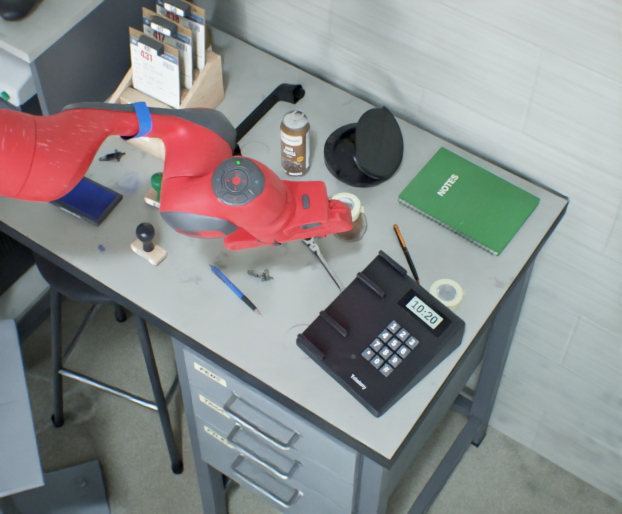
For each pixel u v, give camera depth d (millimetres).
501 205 1958
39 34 1886
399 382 1718
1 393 1934
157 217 1955
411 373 1720
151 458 2678
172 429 2724
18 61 2014
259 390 1786
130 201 1976
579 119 1842
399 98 2076
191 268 1889
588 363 2304
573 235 2053
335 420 1718
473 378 2621
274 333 1812
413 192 1975
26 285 2800
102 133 1458
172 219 1530
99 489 2616
